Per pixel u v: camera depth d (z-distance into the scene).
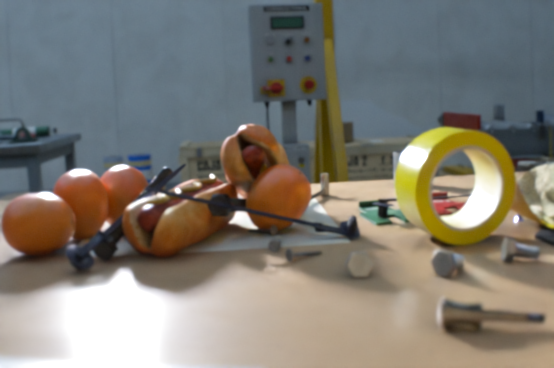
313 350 0.273
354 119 5.777
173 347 0.282
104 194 0.512
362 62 5.692
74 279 0.397
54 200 0.460
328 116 2.620
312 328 0.300
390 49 5.691
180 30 5.512
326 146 2.641
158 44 5.517
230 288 0.370
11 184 5.618
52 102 5.523
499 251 0.417
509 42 5.767
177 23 5.499
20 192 5.409
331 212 0.592
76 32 5.434
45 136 2.823
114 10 5.430
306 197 0.503
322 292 0.355
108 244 0.435
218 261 0.433
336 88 2.477
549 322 0.280
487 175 0.459
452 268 0.362
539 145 2.167
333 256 0.433
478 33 5.729
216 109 5.660
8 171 5.594
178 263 0.432
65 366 0.178
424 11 5.654
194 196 0.486
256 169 0.520
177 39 5.524
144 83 5.567
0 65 5.420
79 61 5.482
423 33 5.689
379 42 5.672
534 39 5.782
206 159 5.020
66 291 0.371
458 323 0.282
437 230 0.435
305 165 2.288
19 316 0.324
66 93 5.521
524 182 0.567
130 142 5.647
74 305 0.344
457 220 0.464
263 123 5.716
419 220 0.437
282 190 0.493
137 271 0.414
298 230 0.520
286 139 2.319
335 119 2.437
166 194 0.468
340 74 5.695
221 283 0.381
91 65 5.498
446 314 0.281
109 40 5.473
